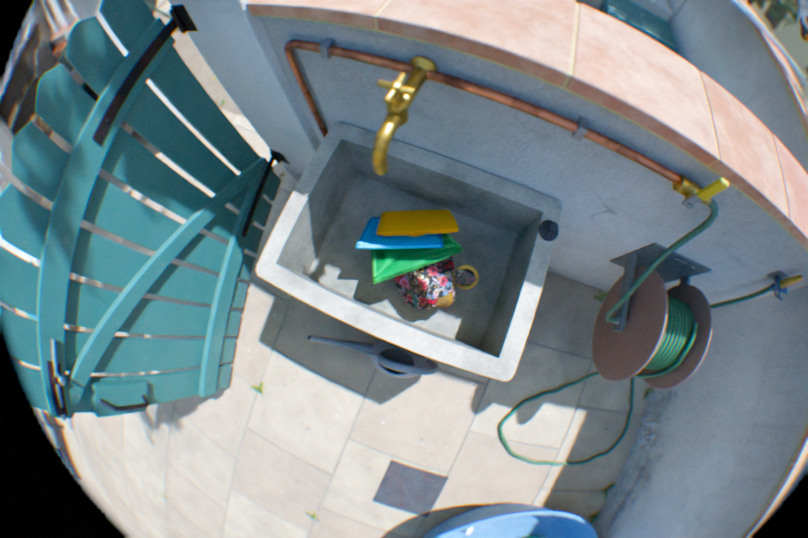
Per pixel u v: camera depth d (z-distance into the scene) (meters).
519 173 0.671
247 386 1.002
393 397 1.052
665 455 0.730
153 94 0.480
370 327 0.576
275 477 0.845
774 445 0.241
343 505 0.831
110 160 0.389
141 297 0.500
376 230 0.775
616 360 0.676
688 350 0.572
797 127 0.568
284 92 0.657
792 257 0.400
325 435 0.964
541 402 1.061
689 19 1.521
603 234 0.770
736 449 0.406
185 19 0.449
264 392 1.003
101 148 0.343
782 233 0.374
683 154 0.395
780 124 0.681
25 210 0.137
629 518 0.623
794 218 0.315
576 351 1.145
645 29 1.590
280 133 0.897
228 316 0.959
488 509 0.805
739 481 0.280
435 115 0.594
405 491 0.886
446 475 0.932
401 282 0.740
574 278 1.238
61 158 0.238
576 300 1.228
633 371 0.583
